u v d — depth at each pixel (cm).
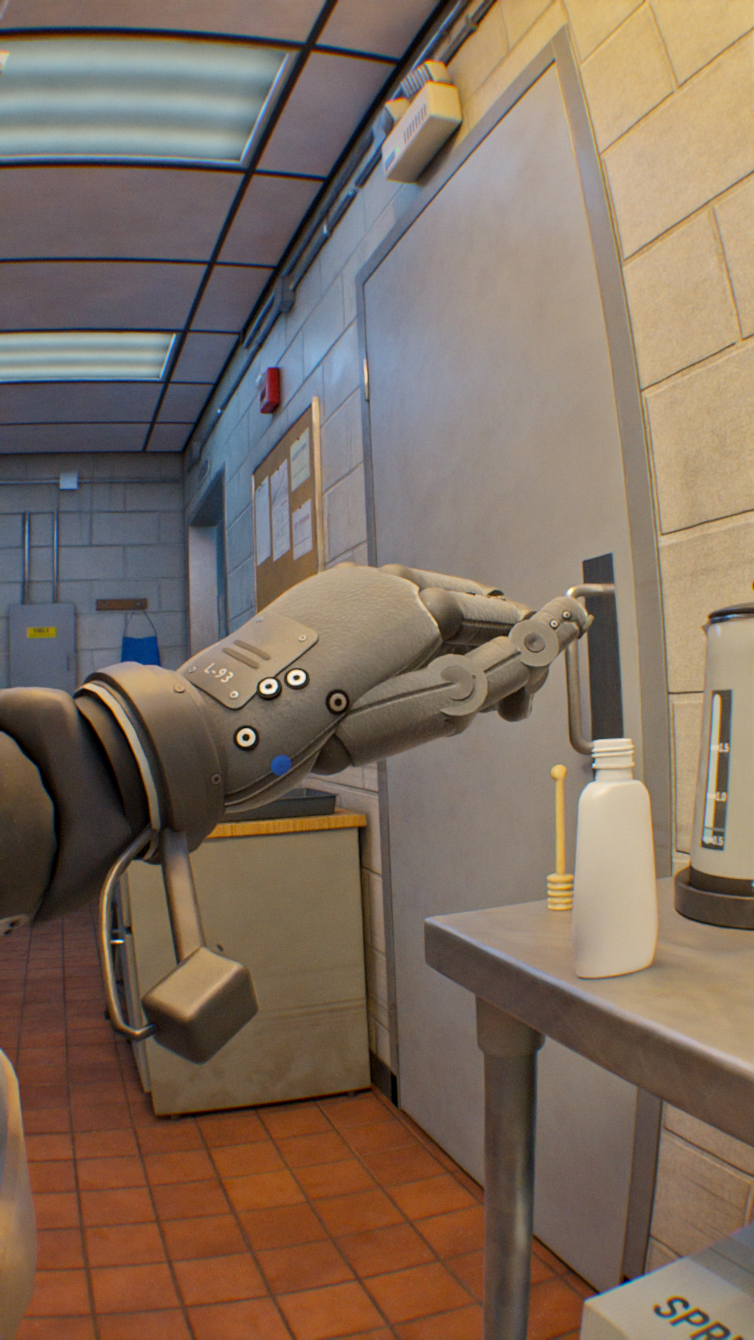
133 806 25.5
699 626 103.5
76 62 162.0
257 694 28.3
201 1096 203.0
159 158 212.1
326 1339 112.3
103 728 25.5
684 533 105.1
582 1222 125.4
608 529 120.2
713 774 58.7
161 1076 200.0
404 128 161.2
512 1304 60.7
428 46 158.4
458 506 165.5
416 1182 167.9
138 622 504.4
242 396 352.4
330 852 216.8
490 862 158.3
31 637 471.5
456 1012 173.4
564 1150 132.2
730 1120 33.0
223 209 246.0
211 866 206.8
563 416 129.0
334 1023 215.4
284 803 217.3
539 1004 49.4
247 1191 164.9
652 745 112.7
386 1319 117.9
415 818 191.3
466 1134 169.1
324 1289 127.7
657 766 111.8
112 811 25.3
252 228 260.1
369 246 205.7
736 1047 34.8
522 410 140.5
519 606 33.9
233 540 372.6
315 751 28.6
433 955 64.3
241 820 213.8
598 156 111.4
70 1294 120.2
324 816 218.4
